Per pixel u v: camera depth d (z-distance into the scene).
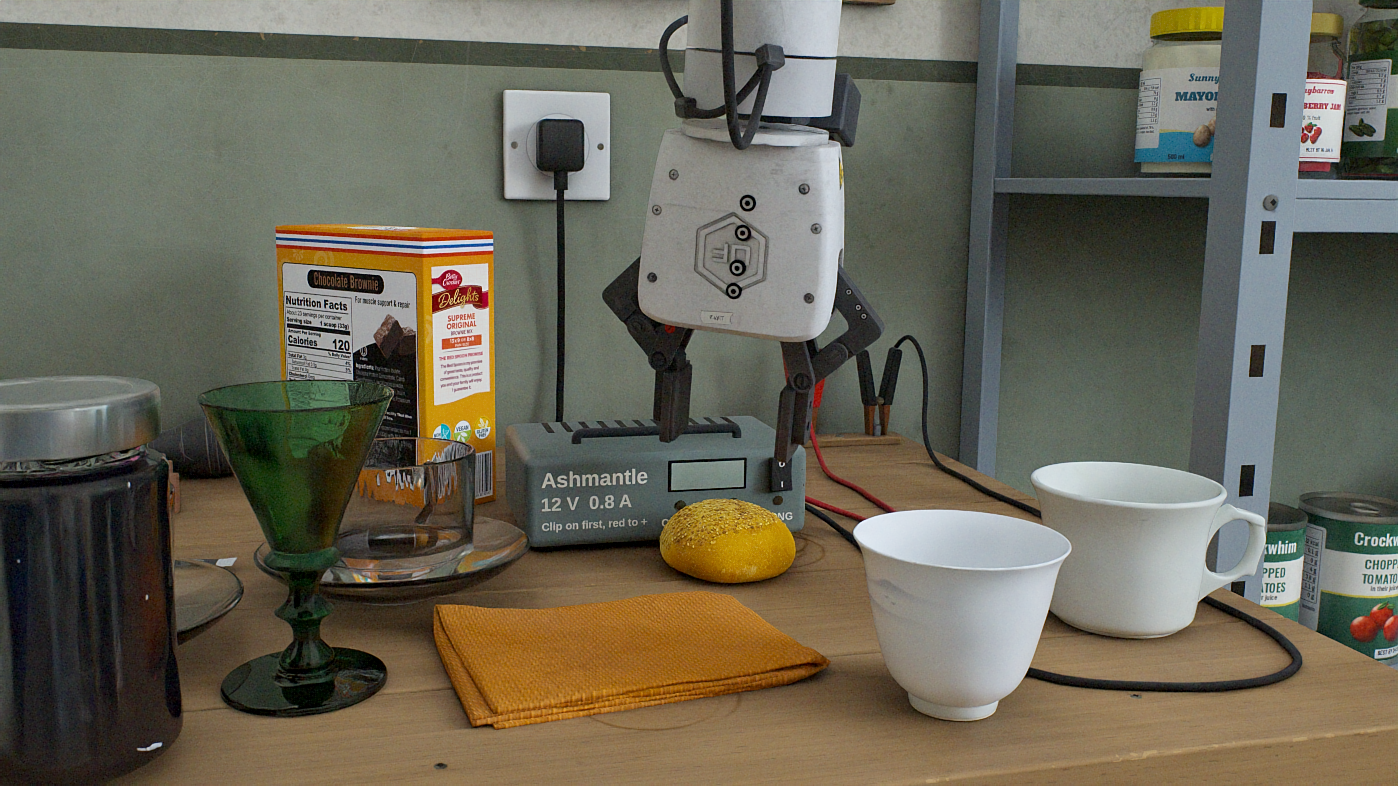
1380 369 1.237
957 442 1.134
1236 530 0.791
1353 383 1.232
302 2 0.941
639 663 0.552
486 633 0.584
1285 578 0.867
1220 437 0.785
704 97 0.613
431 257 0.785
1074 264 1.135
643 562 0.719
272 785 0.449
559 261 0.997
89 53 0.910
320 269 0.842
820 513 0.786
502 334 1.016
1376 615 0.892
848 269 1.082
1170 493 0.649
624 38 1.005
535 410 1.033
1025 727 0.506
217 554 0.723
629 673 0.538
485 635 0.581
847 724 0.507
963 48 1.078
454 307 0.804
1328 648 0.598
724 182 0.627
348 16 0.951
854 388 1.101
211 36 0.929
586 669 0.546
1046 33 1.095
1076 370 1.153
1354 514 0.903
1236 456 0.783
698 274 0.643
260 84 0.942
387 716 0.508
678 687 0.527
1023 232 1.118
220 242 0.952
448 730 0.496
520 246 1.009
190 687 0.534
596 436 0.758
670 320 0.654
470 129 0.985
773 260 0.630
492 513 0.820
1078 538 0.604
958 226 1.101
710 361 1.064
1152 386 1.176
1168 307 1.167
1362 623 0.894
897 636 0.502
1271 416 0.785
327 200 0.967
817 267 0.626
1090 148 1.121
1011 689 0.506
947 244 1.101
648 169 1.025
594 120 1.000
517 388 1.026
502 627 0.593
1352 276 1.212
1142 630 0.600
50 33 0.902
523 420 1.032
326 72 0.952
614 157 1.017
